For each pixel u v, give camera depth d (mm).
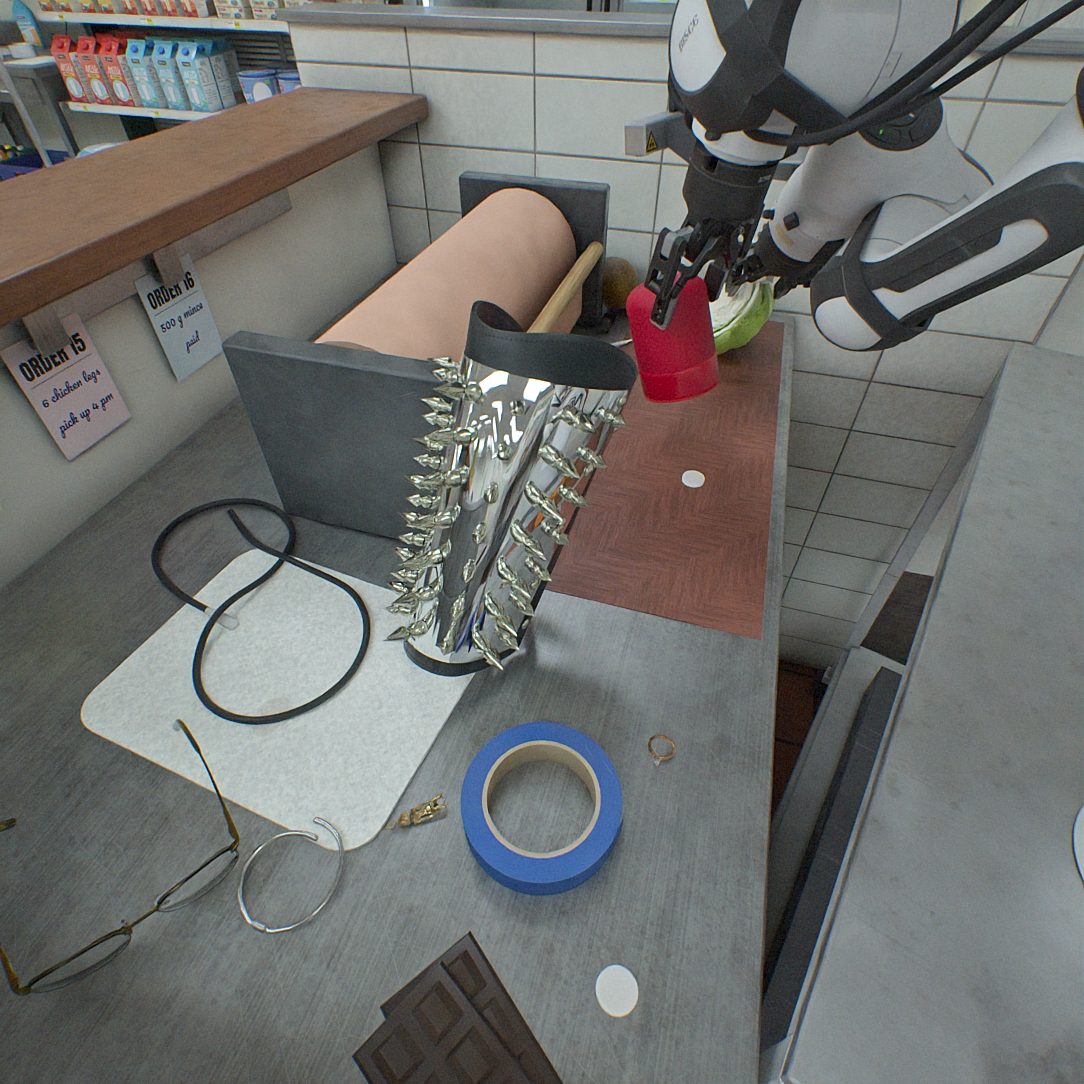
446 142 1019
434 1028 353
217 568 624
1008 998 353
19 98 2767
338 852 433
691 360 683
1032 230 420
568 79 912
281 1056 355
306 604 586
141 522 671
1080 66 752
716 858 431
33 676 534
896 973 362
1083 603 560
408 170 1066
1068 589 572
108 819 449
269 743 487
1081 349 1040
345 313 1032
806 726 1490
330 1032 363
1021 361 871
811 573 1400
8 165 3364
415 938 397
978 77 785
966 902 388
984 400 959
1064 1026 344
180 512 683
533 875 400
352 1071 351
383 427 549
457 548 456
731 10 351
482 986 375
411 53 949
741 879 422
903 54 386
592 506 691
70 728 499
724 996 376
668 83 567
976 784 441
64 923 402
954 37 349
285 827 444
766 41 352
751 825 447
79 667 540
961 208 543
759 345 956
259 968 385
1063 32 773
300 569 618
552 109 944
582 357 411
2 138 3799
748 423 807
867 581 1369
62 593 600
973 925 379
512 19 876
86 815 451
